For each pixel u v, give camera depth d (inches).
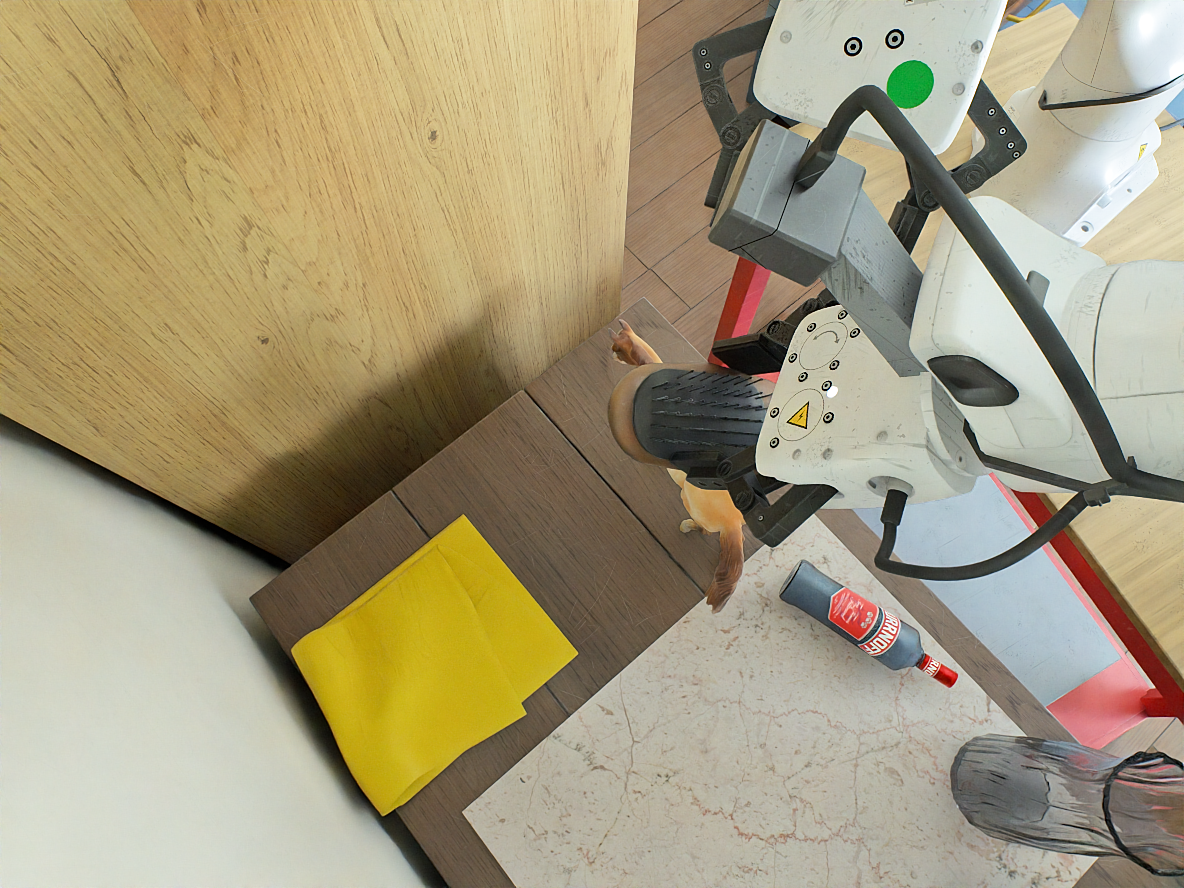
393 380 32.31
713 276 76.17
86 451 23.18
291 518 35.47
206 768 18.11
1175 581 30.53
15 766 12.49
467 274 30.02
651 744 26.35
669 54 85.00
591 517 28.98
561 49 23.97
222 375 24.78
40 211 16.68
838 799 25.77
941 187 8.92
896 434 13.69
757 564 28.28
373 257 25.44
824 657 27.22
